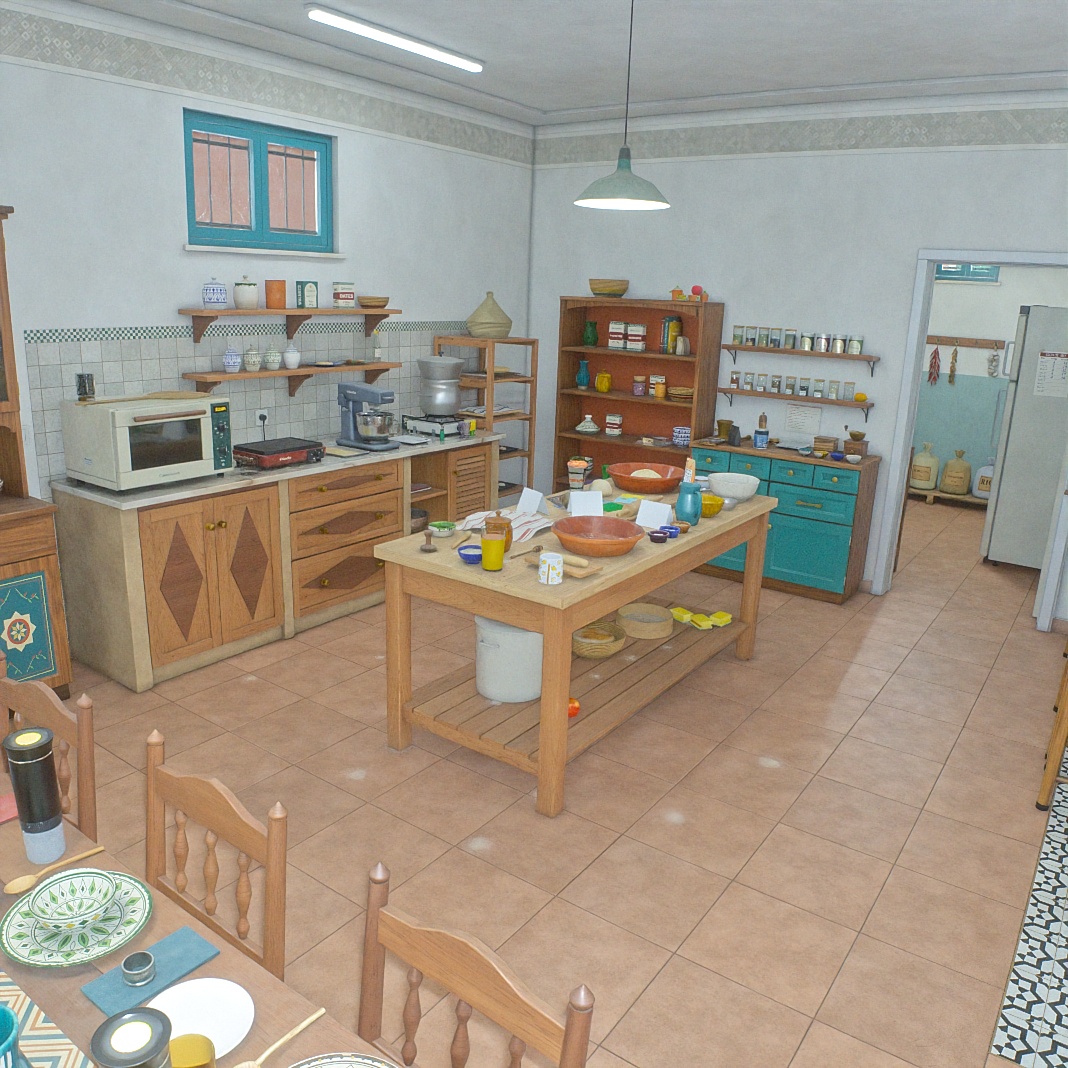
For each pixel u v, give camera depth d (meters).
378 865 1.310
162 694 3.827
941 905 2.631
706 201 5.646
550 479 6.828
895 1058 2.069
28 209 3.614
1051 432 5.794
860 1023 2.178
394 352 5.564
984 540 6.185
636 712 3.842
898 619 5.083
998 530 6.116
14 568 3.418
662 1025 2.164
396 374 5.616
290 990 1.296
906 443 5.274
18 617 3.472
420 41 4.213
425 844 2.866
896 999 2.257
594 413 6.462
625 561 3.158
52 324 3.796
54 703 1.864
